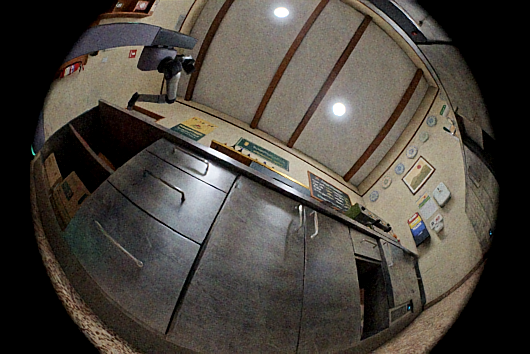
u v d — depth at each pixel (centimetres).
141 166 46.8
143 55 38.5
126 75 112.5
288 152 269.7
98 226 21.0
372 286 67.1
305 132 278.8
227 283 34.9
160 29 26.7
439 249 77.0
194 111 233.1
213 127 216.5
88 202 23.8
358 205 128.1
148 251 29.8
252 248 46.9
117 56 69.3
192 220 44.3
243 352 20.0
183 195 46.1
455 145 77.1
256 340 24.1
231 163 69.9
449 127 86.9
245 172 72.4
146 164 48.8
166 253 32.6
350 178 306.0
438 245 81.7
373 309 53.2
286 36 169.2
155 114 175.3
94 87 64.3
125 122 63.2
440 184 103.1
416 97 158.3
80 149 36.5
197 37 176.0
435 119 120.7
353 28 124.3
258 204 62.9
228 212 53.2
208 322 24.0
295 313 34.2
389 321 35.8
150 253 29.8
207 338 20.2
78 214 18.5
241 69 220.9
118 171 38.9
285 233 57.8
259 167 80.9
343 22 122.1
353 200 261.9
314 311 36.2
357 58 164.4
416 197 154.5
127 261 23.9
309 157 305.6
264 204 64.5
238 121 278.1
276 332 27.6
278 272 44.0
